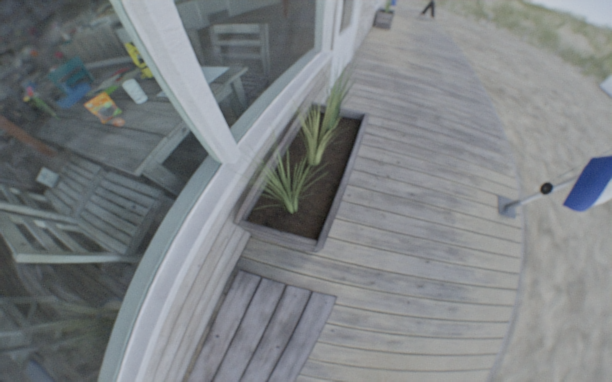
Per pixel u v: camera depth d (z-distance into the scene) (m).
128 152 0.575
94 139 0.619
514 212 1.222
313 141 0.792
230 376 0.719
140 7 0.176
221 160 0.704
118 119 0.617
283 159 0.989
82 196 0.828
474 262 1.068
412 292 1.004
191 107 0.449
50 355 0.375
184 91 0.391
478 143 1.571
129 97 0.752
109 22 1.751
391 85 1.966
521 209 1.241
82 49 2.278
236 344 0.835
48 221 0.565
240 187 0.830
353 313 0.959
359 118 1.118
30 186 1.349
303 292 1.000
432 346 0.813
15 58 2.417
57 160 1.517
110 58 2.562
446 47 2.923
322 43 1.151
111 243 0.701
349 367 0.783
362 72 2.086
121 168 0.545
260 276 1.047
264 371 0.751
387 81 2.000
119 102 0.740
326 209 0.865
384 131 1.597
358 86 1.922
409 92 1.907
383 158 1.461
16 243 0.294
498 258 1.065
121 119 0.624
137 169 0.546
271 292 0.998
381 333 0.888
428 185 1.351
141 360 0.375
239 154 0.743
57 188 0.836
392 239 1.170
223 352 0.803
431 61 2.420
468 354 0.746
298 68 1.093
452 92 1.979
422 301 0.972
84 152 0.587
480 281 1.000
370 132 1.588
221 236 0.809
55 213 0.687
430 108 1.783
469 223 1.204
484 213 1.237
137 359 0.375
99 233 0.720
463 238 1.154
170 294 0.513
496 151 1.534
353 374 0.755
